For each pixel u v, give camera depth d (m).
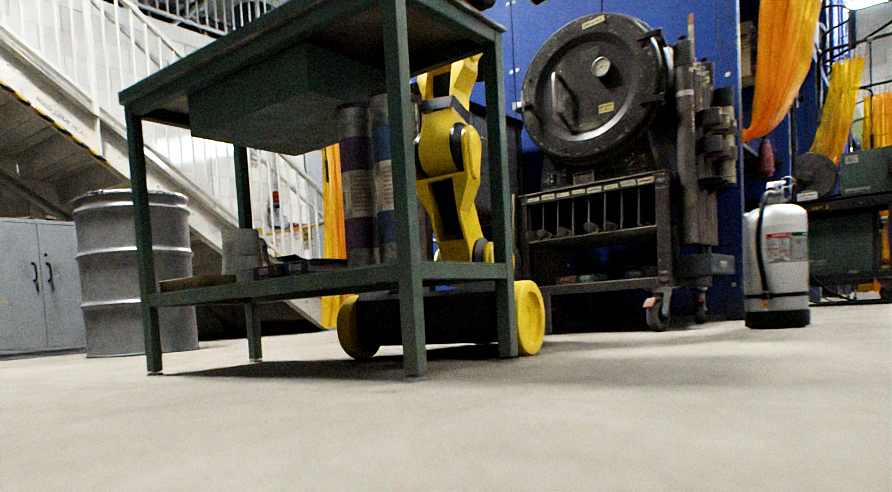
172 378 1.763
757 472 0.493
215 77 1.633
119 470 0.650
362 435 0.750
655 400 0.859
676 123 2.381
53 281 4.214
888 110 9.991
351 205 1.474
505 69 3.508
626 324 3.192
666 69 2.393
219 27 13.086
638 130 2.455
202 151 6.400
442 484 0.518
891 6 9.862
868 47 10.079
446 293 1.786
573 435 0.672
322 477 0.567
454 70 1.903
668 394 0.903
